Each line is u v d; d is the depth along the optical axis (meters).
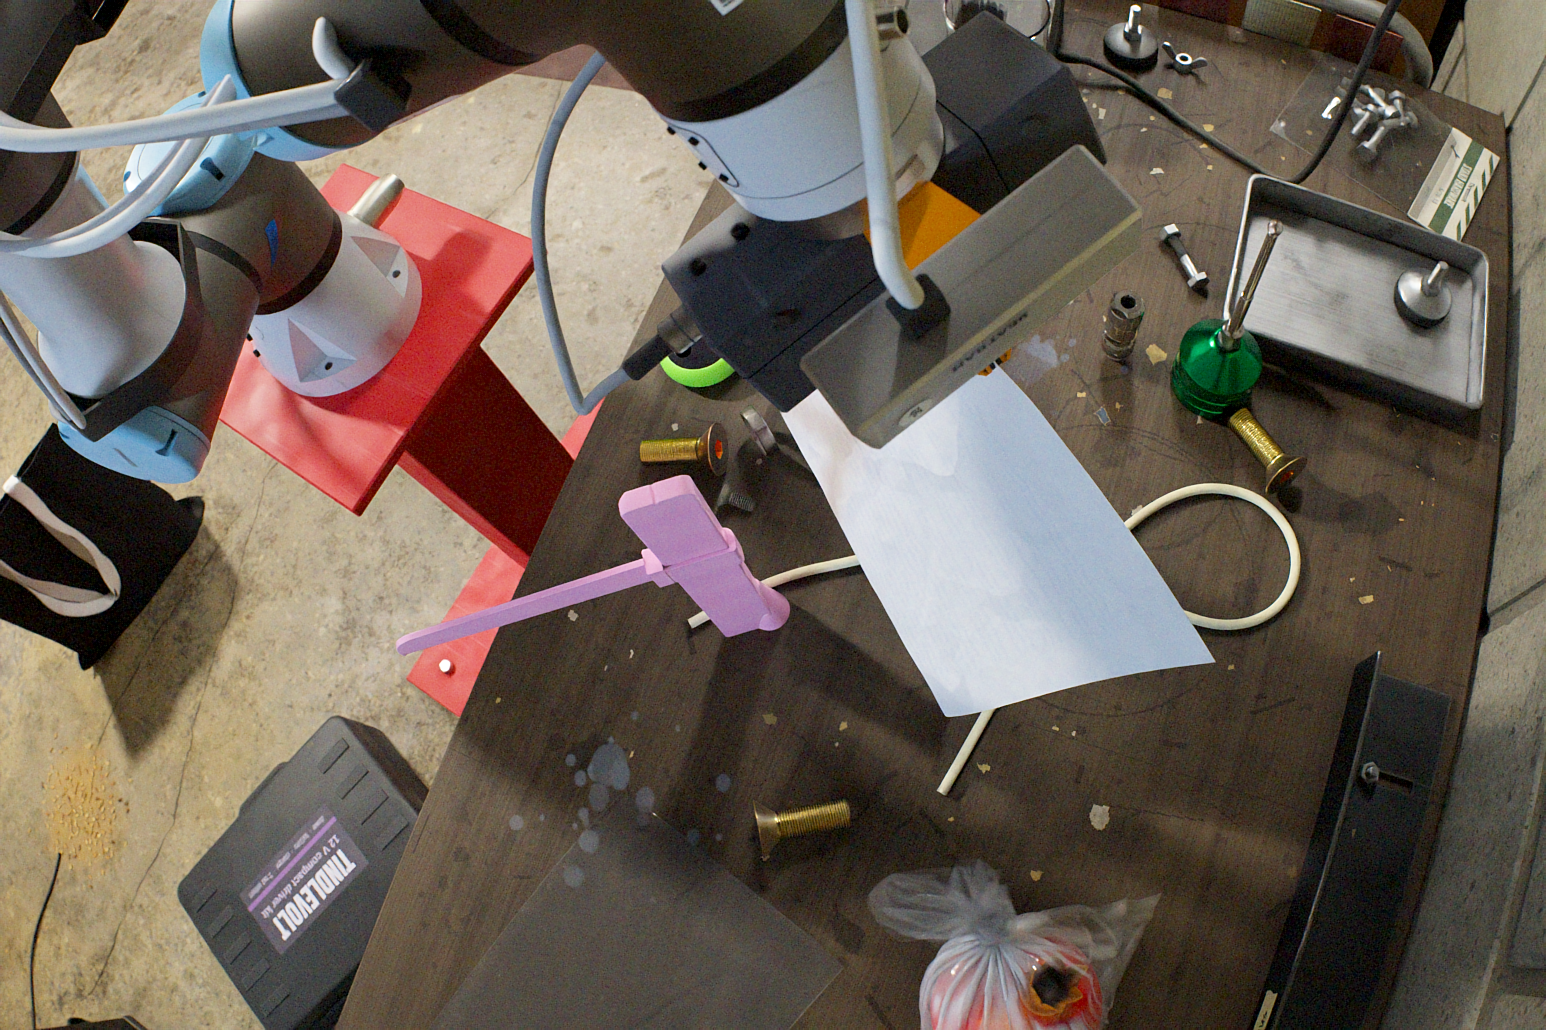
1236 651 0.530
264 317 0.606
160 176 0.241
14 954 1.425
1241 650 0.530
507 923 0.545
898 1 0.727
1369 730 0.498
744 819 0.545
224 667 1.536
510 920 0.546
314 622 1.534
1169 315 0.603
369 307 0.638
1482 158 0.602
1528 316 0.537
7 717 1.587
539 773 0.572
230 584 1.586
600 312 1.633
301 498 1.616
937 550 0.483
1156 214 0.628
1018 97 0.261
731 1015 0.510
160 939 1.396
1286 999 0.431
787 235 0.284
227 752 1.485
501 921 0.546
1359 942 0.461
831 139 0.234
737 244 0.292
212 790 1.468
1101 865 0.506
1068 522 0.399
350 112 0.215
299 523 1.600
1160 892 0.495
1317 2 0.615
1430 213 0.595
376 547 1.559
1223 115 0.647
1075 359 0.603
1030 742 0.534
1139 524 0.563
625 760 0.567
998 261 0.242
